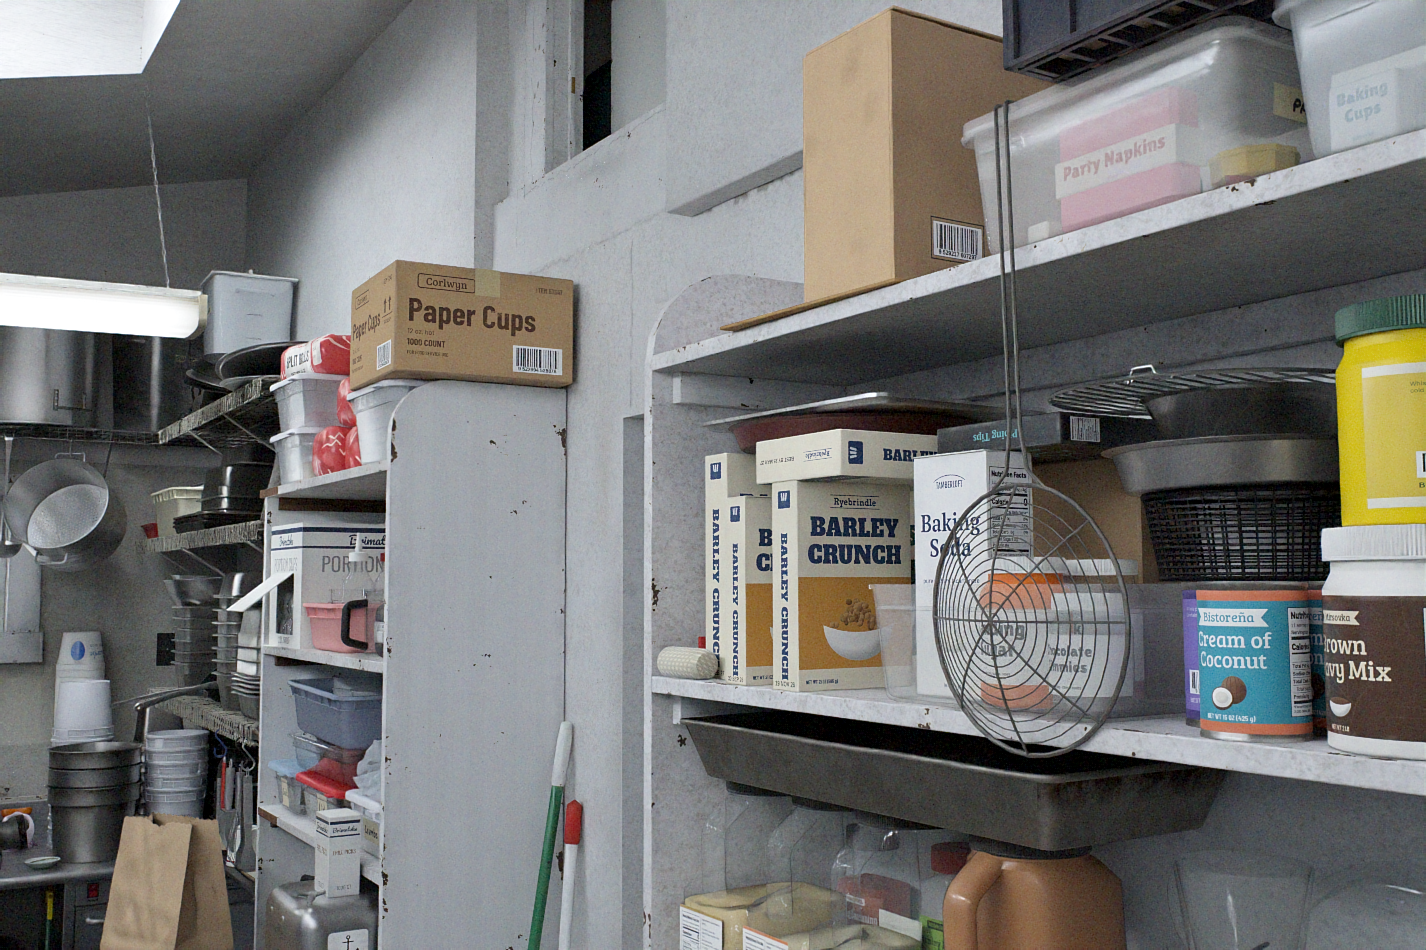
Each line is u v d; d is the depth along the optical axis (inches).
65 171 177.13
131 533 188.67
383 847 94.18
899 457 55.83
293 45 146.23
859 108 53.98
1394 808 46.74
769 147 78.18
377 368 98.66
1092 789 46.66
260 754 124.76
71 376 171.42
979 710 47.84
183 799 168.60
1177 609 52.95
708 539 65.52
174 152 178.73
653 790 65.95
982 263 47.57
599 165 105.29
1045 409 60.28
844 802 55.74
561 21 117.45
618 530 96.19
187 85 152.35
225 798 134.03
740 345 60.75
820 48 56.45
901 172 52.33
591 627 99.12
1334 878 48.52
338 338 120.65
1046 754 43.75
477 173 122.91
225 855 150.56
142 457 190.15
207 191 197.48
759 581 60.40
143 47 144.48
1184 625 42.93
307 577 117.28
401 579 96.24
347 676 129.44
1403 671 34.23
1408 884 46.20
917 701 51.57
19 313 130.46
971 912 49.03
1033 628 46.69
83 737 170.00
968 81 54.63
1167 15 39.40
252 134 177.78
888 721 50.85
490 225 123.20
